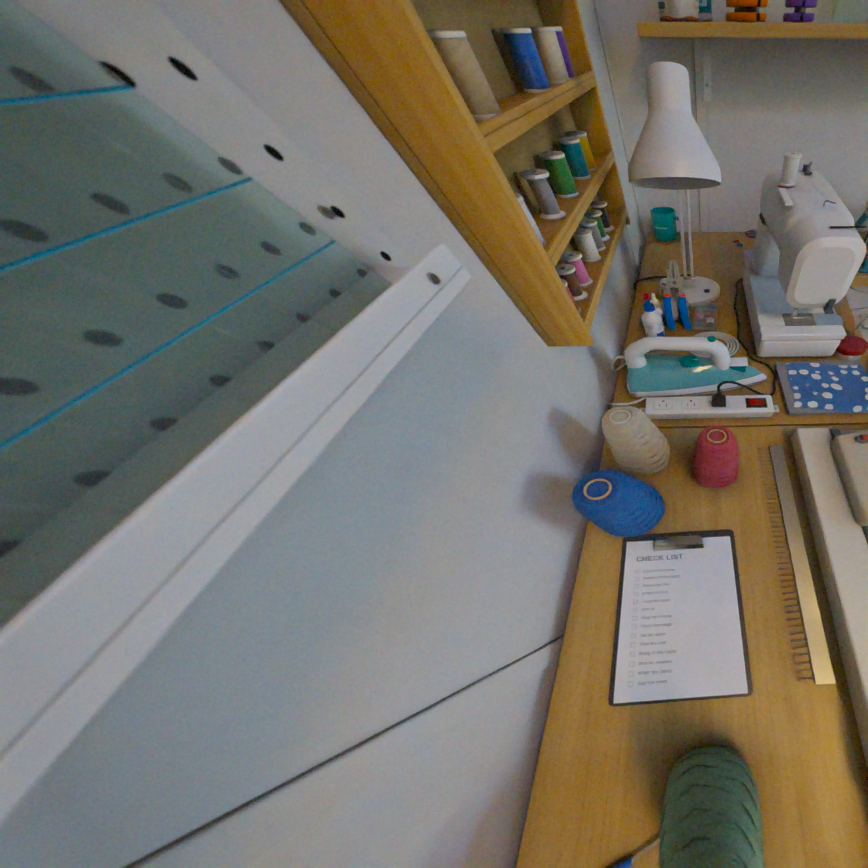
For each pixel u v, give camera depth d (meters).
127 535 0.069
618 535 0.407
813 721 0.323
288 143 0.135
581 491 0.313
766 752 0.309
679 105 0.366
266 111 0.143
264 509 0.090
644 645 0.360
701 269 0.912
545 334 0.369
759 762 0.305
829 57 0.715
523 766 0.313
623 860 0.269
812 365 0.641
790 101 0.783
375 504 0.183
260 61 0.141
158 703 0.110
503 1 0.308
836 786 0.296
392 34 0.158
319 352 0.105
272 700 0.138
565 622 0.413
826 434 0.492
